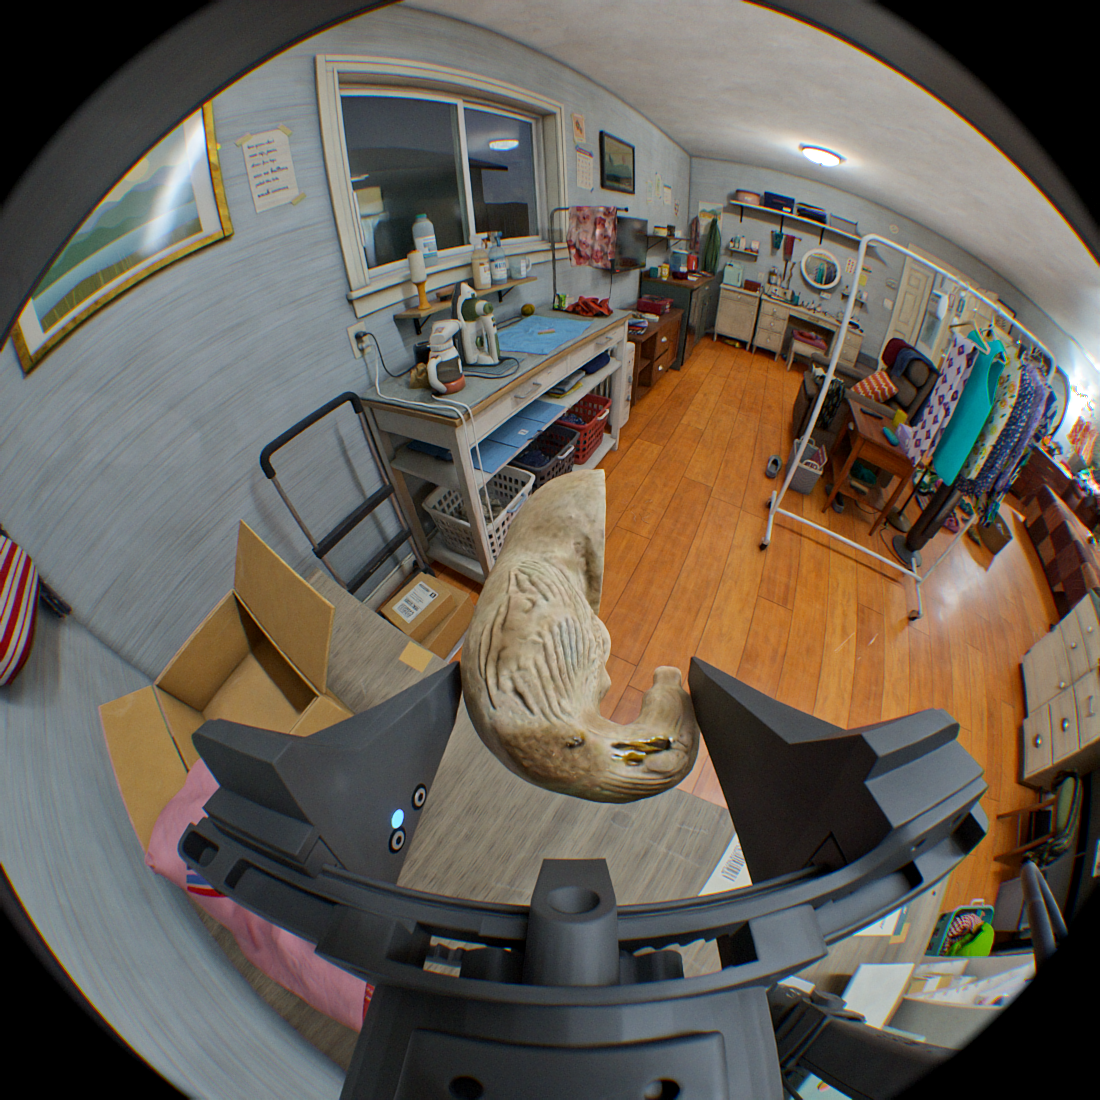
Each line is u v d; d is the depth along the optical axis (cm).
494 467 119.7
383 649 49.1
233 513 85.2
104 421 40.3
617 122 131.0
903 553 158.4
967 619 124.7
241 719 40.5
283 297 70.2
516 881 29.9
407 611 126.7
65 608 34.9
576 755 9.4
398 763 8.0
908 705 105.9
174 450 61.8
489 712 9.8
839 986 12.4
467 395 98.0
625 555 171.7
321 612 32.0
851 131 58.8
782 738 6.3
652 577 162.8
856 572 156.0
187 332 51.5
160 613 68.9
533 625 10.2
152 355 45.7
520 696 9.6
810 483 187.7
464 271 119.6
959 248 118.2
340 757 6.0
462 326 100.4
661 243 274.7
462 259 112.8
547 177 129.7
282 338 76.8
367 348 103.6
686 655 137.5
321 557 101.7
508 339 130.3
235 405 73.6
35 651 21.0
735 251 312.2
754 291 319.3
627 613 151.7
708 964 20.7
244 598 40.9
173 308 44.6
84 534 42.4
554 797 36.2
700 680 10.5
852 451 150.4
